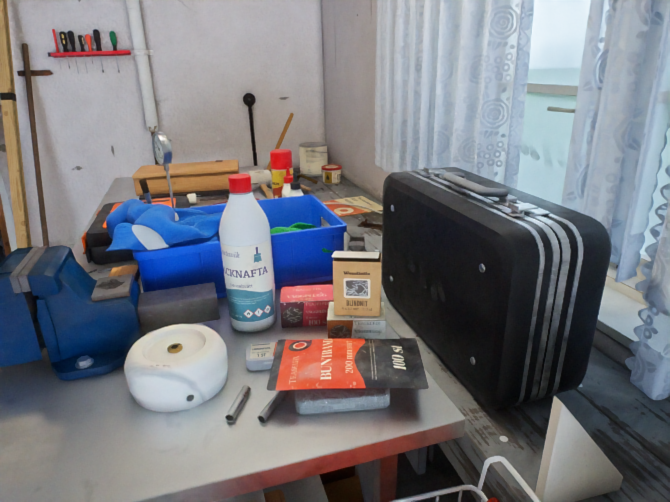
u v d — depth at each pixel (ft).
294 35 8.407
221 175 5.625
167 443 1.928
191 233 2.869
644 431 2.519
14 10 7.099
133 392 2.113
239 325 2.698
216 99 8.400
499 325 2.409
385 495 2.217
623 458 2.353
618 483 2.154
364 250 5.135
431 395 2.165
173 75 8.061
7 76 6.635
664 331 3.062
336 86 8.151
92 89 7.782
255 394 2.206
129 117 8.098
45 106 7.665
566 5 4.053
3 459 1.859
